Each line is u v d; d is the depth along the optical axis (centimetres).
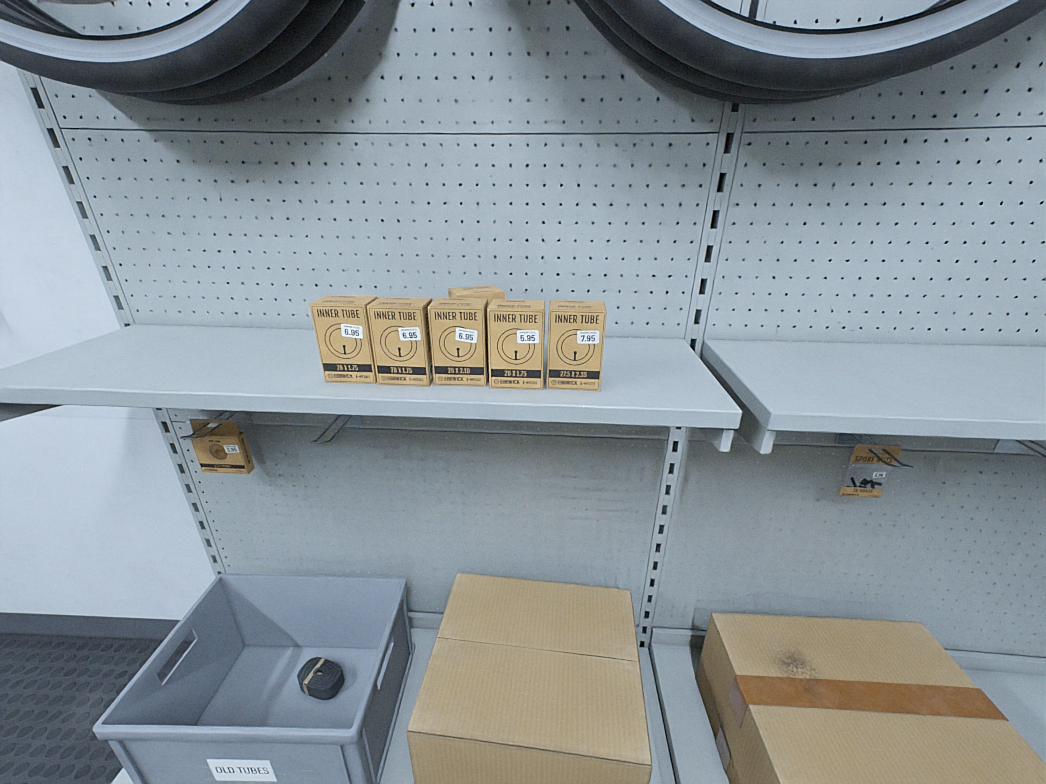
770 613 102.4
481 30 61.6
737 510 91.4
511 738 67.5
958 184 65.5
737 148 65.2
